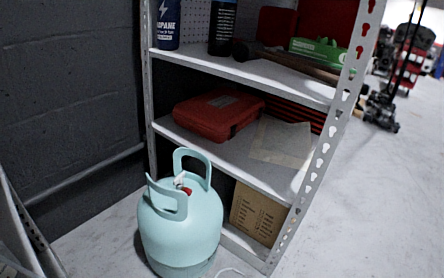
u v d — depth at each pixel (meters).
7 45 0.398
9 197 0.379
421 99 3.252
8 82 0.431
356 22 0.304
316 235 0.861
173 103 0.973
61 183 0.624
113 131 0.768
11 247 0.291
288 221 0.545
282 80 0.492
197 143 0.714
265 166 0.647
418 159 1.468
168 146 1.058
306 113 0.849
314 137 0.828
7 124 0.460
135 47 0.707
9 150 0.483
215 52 0.629
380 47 4.031
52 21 0.464
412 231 0.873
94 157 0.737
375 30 0.291
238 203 0.727
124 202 0.915
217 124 0.681
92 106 0.662
